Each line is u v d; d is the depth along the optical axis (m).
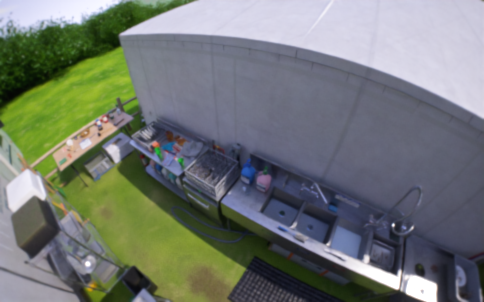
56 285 1.395
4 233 1.136
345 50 1.294
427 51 1.193
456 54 1.137
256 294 2.116
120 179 3.440
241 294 2.117
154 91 2.922
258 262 2.437
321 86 1.482
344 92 1.401
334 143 1.741
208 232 2.767
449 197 1.236
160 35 2.095
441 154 1.130
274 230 1.900
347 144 1.659
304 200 2.177
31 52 7.077
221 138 2.690
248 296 2.098
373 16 1.552
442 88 0.970
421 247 1.591
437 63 1.105
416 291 1.259
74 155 2.851
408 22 1.454
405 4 1.714
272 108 1.916
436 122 1.046
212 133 2.734
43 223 1.061
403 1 1.777
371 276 1.464
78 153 2.891
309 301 2.014
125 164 3.738
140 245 2.534
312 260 1.855
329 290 2.100
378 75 1.164
